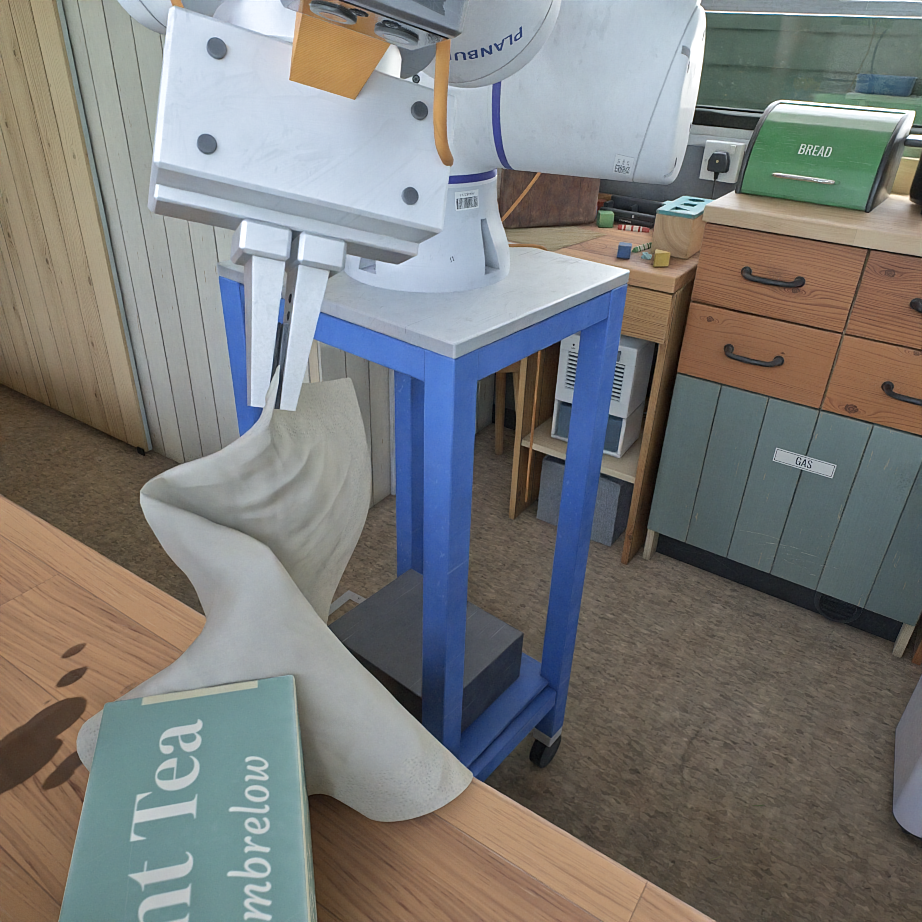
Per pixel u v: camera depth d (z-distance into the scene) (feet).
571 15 2.129
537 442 6.266
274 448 0.944
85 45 5.641
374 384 6.275
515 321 2.504
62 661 1.187
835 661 5.340
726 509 5.603
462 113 2.414
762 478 5.345
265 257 0.875
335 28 0.739
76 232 6.546
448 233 2.653
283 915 0.631
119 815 0.703
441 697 3.075
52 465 7.239
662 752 4.622
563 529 3.635
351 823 0.967
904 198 5.140
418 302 2.603
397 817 0.960
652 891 0.904
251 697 0.829
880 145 4.624
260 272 0.878
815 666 5.291
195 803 0.717
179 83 0.763
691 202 5.513
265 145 0.802
